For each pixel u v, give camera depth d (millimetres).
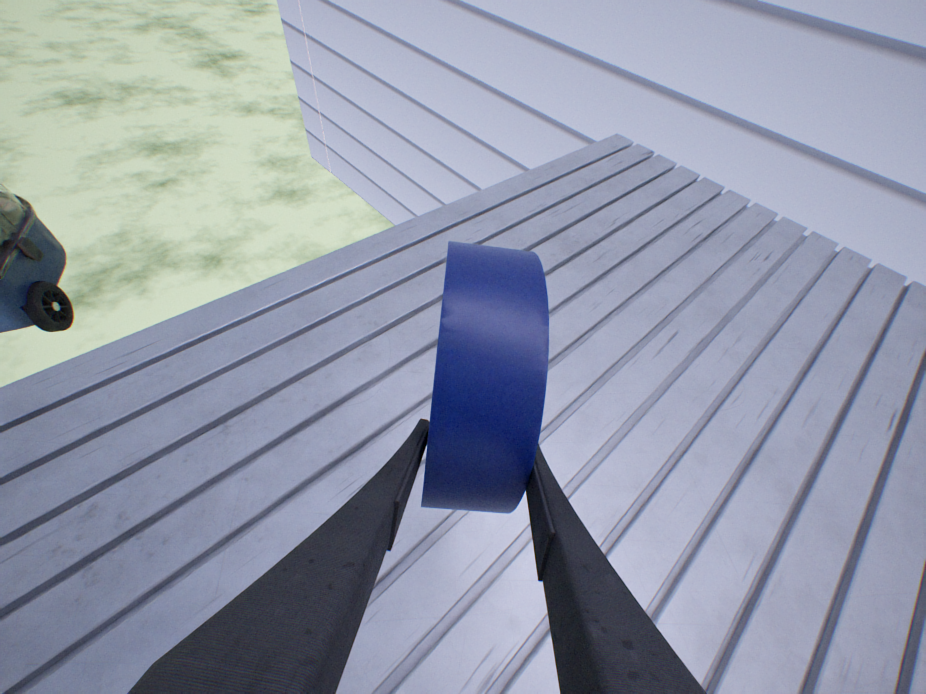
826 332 547
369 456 358
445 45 1140
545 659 282
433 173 1474
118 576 285
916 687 298
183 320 427
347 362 417
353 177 1949
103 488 330
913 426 448
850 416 447
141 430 350
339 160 1966
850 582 340
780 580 332
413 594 297
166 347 404
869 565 348
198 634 56
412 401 397
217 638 55
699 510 361
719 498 383
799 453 410
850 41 596
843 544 357
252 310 446
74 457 331
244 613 60
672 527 349
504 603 300
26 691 246
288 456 350
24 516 301
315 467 347
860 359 505
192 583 287
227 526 311
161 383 379
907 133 600
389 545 100
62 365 380
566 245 585
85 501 312
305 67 1753
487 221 600
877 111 611
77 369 379
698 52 731
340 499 333
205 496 323
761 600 321
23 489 312
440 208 607
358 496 95
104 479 324
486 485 133
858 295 587
